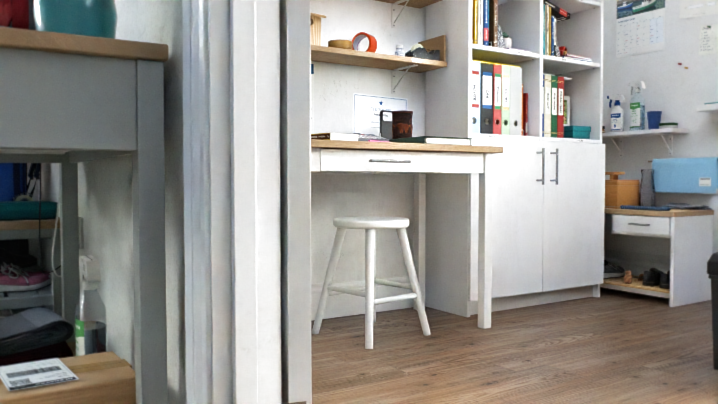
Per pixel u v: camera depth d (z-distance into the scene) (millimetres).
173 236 1028
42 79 891
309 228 944
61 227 1679
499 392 1802
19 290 1871
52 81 897
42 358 1442
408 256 2457
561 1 3133
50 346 1441
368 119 2866
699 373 1968
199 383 897
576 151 3113
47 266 2499
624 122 3608
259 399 922
